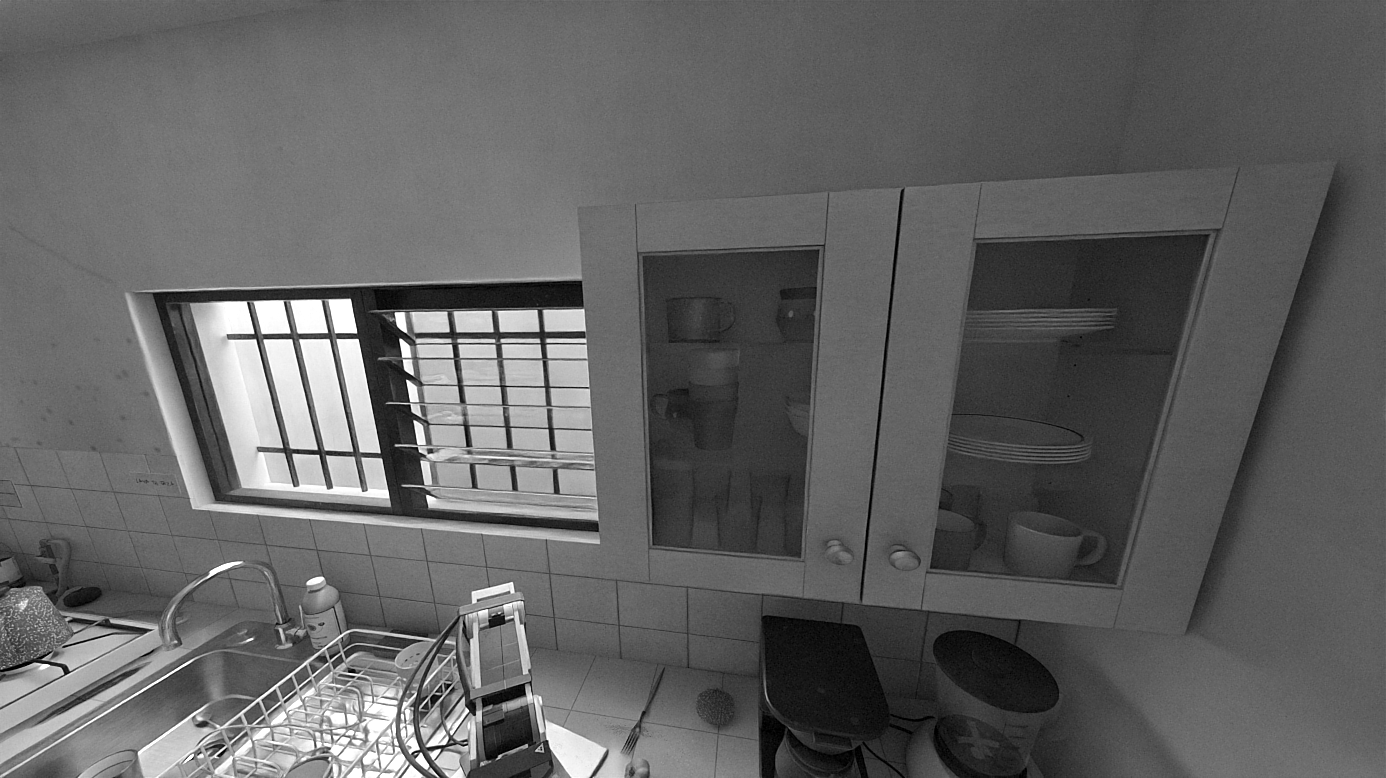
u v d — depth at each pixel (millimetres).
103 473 1191
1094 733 649
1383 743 357
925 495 511
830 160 698
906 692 909
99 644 1012
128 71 883
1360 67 381
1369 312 371
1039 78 626
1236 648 465
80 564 1310
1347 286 385
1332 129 398
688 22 686
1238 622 464
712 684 947
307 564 1136
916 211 442
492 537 1005
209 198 921
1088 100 622
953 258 447
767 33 671
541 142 771
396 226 860
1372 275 370
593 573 979
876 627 885
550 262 822
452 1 741
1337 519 388
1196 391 437
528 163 784
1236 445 442
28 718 884
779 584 575
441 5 746
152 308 1074
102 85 901
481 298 963
